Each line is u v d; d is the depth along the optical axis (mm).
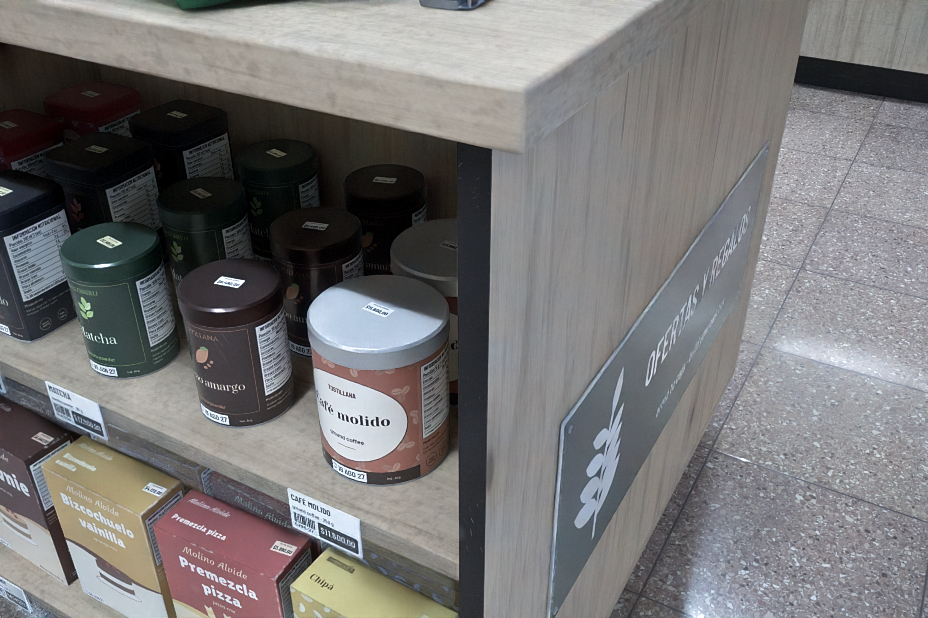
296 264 731
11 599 1032
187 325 667
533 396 566
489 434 515
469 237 448
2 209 742
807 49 2674
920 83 2627
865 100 2665
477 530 555
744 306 1279
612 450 781
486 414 503
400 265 679
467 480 537
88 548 942
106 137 874
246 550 810
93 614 980
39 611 1114
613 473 808
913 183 2175
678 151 721
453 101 381
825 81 2754
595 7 468
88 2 476
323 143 943
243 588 816
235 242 807
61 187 784
